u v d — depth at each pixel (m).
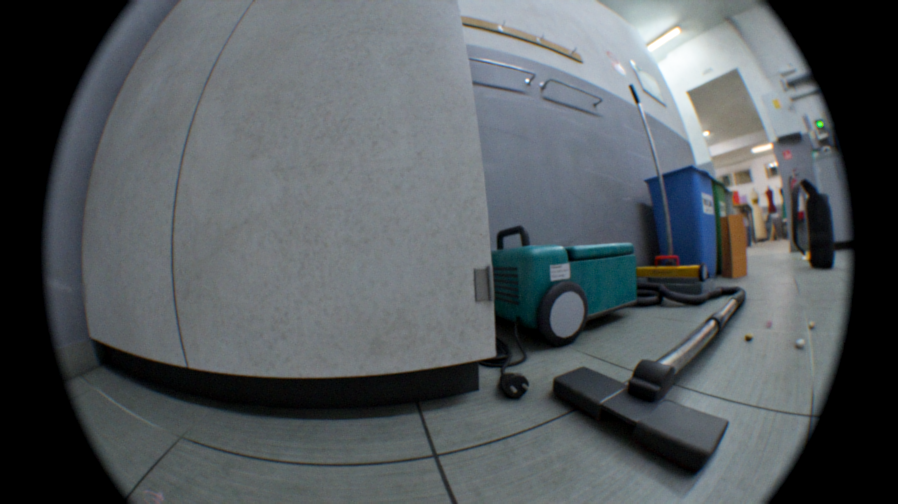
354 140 0.276
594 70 1.130
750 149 3.072
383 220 0.282
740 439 0.068
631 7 1.284
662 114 1.372
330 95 0.268
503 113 0.909
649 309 0.647
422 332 0.287
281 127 0.250
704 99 2.325
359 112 0.278
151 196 0.182
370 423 0.277
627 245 0.618
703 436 0.097
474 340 0.304
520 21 1.002
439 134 0.305
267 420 0.240
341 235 0.269
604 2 1.373
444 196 0.303
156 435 0.092
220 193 0.225
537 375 0.391
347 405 0.311
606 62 1.194
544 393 0.326
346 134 0.274
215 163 0.222
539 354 0.486
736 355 0.207
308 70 0.259
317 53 0.262
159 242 0.189
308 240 0.258
